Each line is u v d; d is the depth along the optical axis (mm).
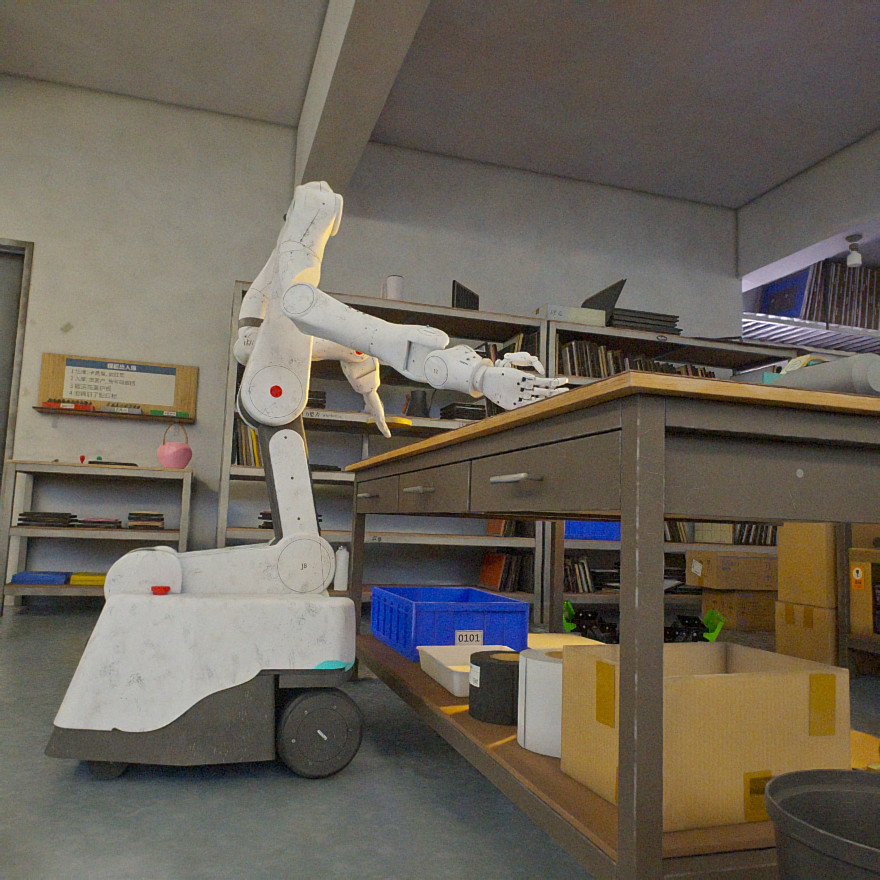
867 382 1066
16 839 1264
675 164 5335
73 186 4587
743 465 1032
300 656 1592
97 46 4233
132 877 1148
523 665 1371
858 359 1078
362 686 2533
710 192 5751
